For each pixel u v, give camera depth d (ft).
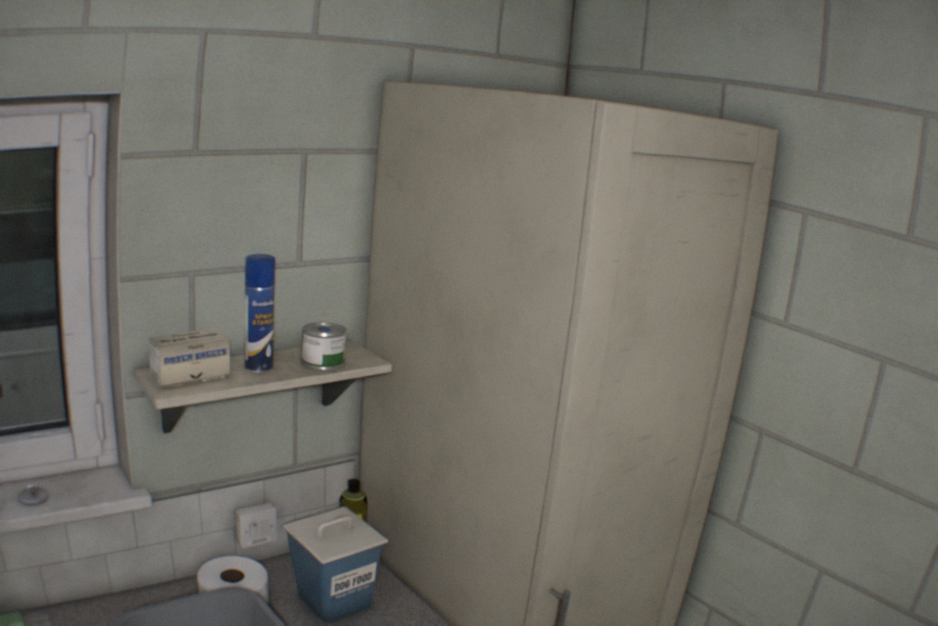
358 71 4.859
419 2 4.968
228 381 4.462
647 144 3.787
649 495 4.758
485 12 5.313
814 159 4.377
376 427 5.501
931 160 3.750
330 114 4.832
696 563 5.414
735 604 5.139
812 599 4.623
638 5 5.287
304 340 4.803
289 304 5.050
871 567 4.251
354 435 5.677
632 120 3.673
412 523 5.267
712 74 4.887
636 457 4.534
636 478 4.603
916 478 3.995
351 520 4.964
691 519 5.161
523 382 4.200
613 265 3.872
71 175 4.175
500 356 4.330
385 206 5.104
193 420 4.829
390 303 5.173
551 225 3.905
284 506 5.427
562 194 3.819
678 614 5.578
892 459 4.127
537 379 4.109
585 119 3.636
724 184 4.335
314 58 4.642
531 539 4.278
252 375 4.594
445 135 4.514
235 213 4.631
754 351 4.897
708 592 5.335
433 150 4.623
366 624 4.866
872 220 4.114
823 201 4.368
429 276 4.787
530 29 5.601
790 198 4.554
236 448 5.087
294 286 5.036
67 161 4.134
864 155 4.096
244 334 4.626
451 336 4.672
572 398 3.965
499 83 5.575
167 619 4.189
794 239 4.568
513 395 4.277
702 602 5.394
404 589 5.303
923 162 3.799
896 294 4.039
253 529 5.164
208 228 4.546
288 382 4.590
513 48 5.559
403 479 5.291
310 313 5.168
